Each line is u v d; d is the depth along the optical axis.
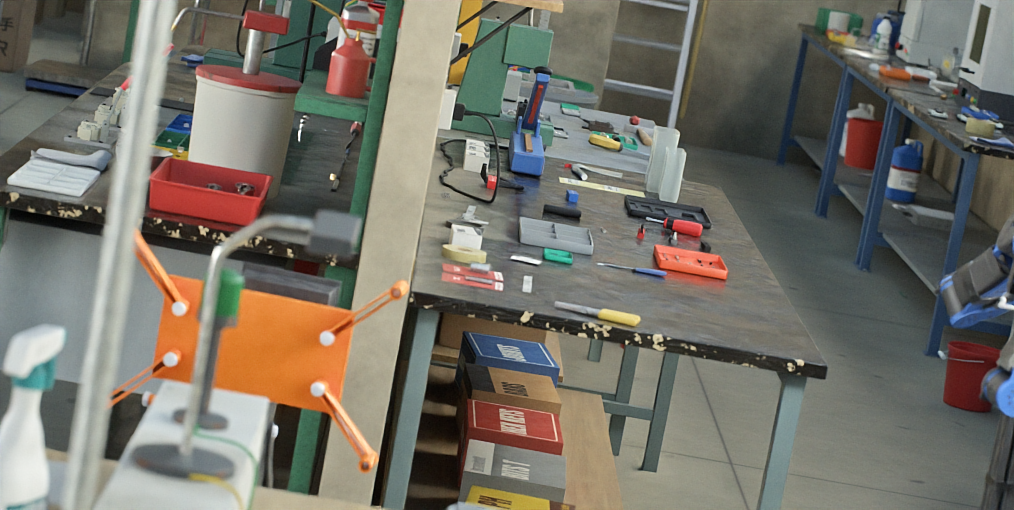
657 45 15.495
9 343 5.329
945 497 8.012
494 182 6.733
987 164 13.539
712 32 15.703
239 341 4.394
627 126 8.512
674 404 8.612
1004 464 4.507
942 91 12.363
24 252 5.299
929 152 15.135
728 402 8.795
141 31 2.308
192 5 13.495
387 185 5.168
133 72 2.315
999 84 11.471
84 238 5.295
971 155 10.220
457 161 7.129
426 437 6.748
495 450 6.130
